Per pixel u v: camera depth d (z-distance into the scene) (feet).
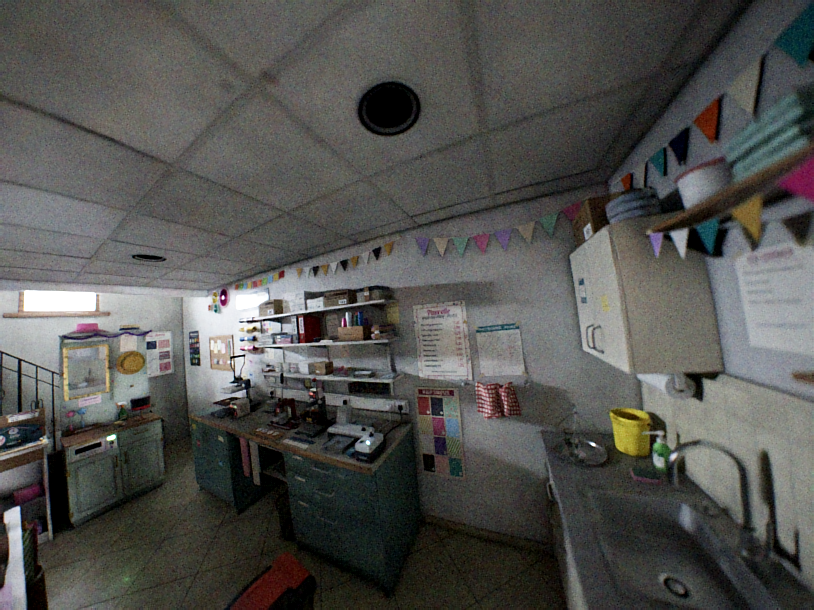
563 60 1.956
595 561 2.032
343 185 3.875
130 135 2.243
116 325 9.942
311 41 1.676
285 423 6.340
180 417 11.751
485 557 4.624
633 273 2.667
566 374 4.547
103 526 5.889
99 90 1.742
